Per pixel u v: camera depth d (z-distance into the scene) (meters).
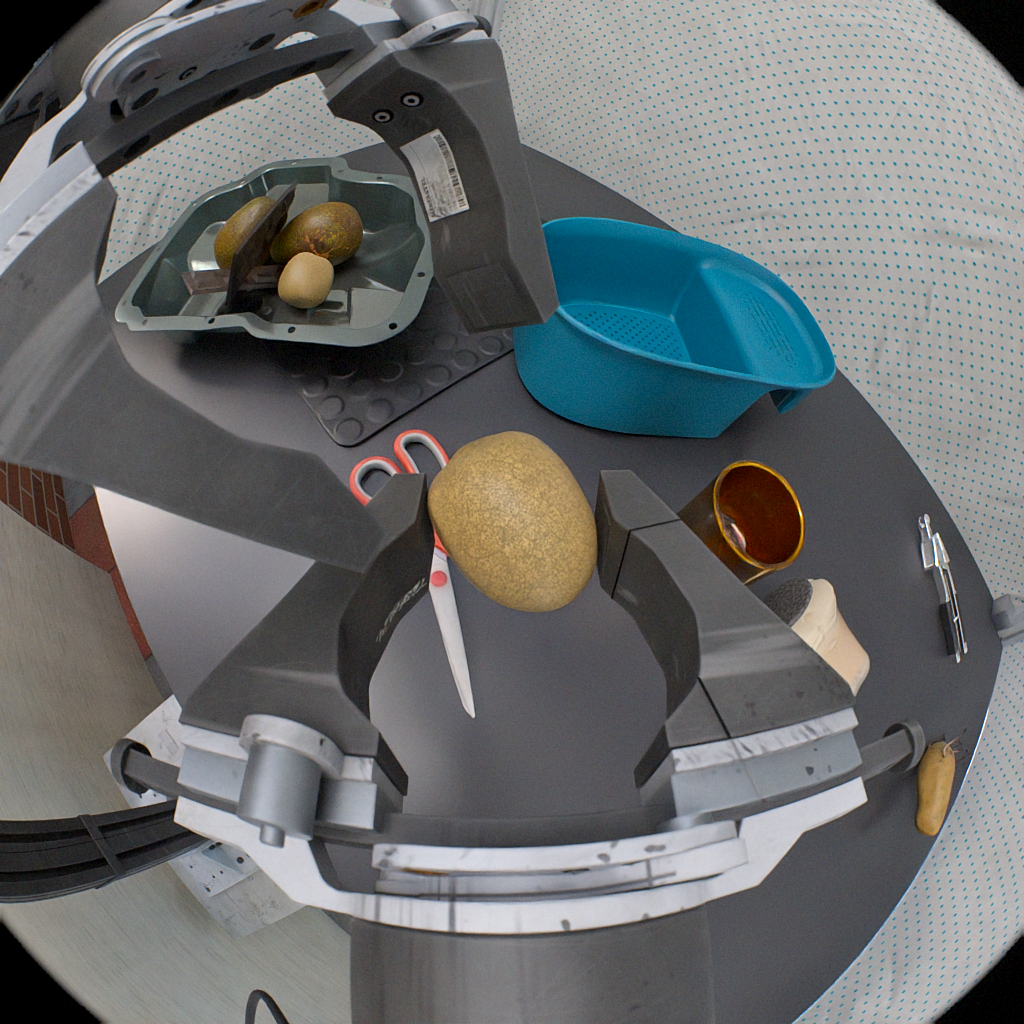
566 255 0.379
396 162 0.556
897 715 0.318
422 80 0.064
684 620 0.093
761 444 0.416
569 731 0.289
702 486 0.383
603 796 0.273
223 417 0.344
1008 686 0.313
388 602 0.109
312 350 0.378
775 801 0.062
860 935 0.203
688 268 0.407
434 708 0.284
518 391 0.393
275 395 0.359
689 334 0.436
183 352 0.366
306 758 0.056
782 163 0.371
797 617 0.269
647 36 0.335
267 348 0.374
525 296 0.102
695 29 0.283
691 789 0.062
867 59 0.156
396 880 0.065
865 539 0.394
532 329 0.334
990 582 0.406
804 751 0.064
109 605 0.858
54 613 0.570
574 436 0.383
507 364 0.404
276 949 0.454
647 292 0.439
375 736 0.068
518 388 0.395
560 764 0.279
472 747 0.277
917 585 0.384
